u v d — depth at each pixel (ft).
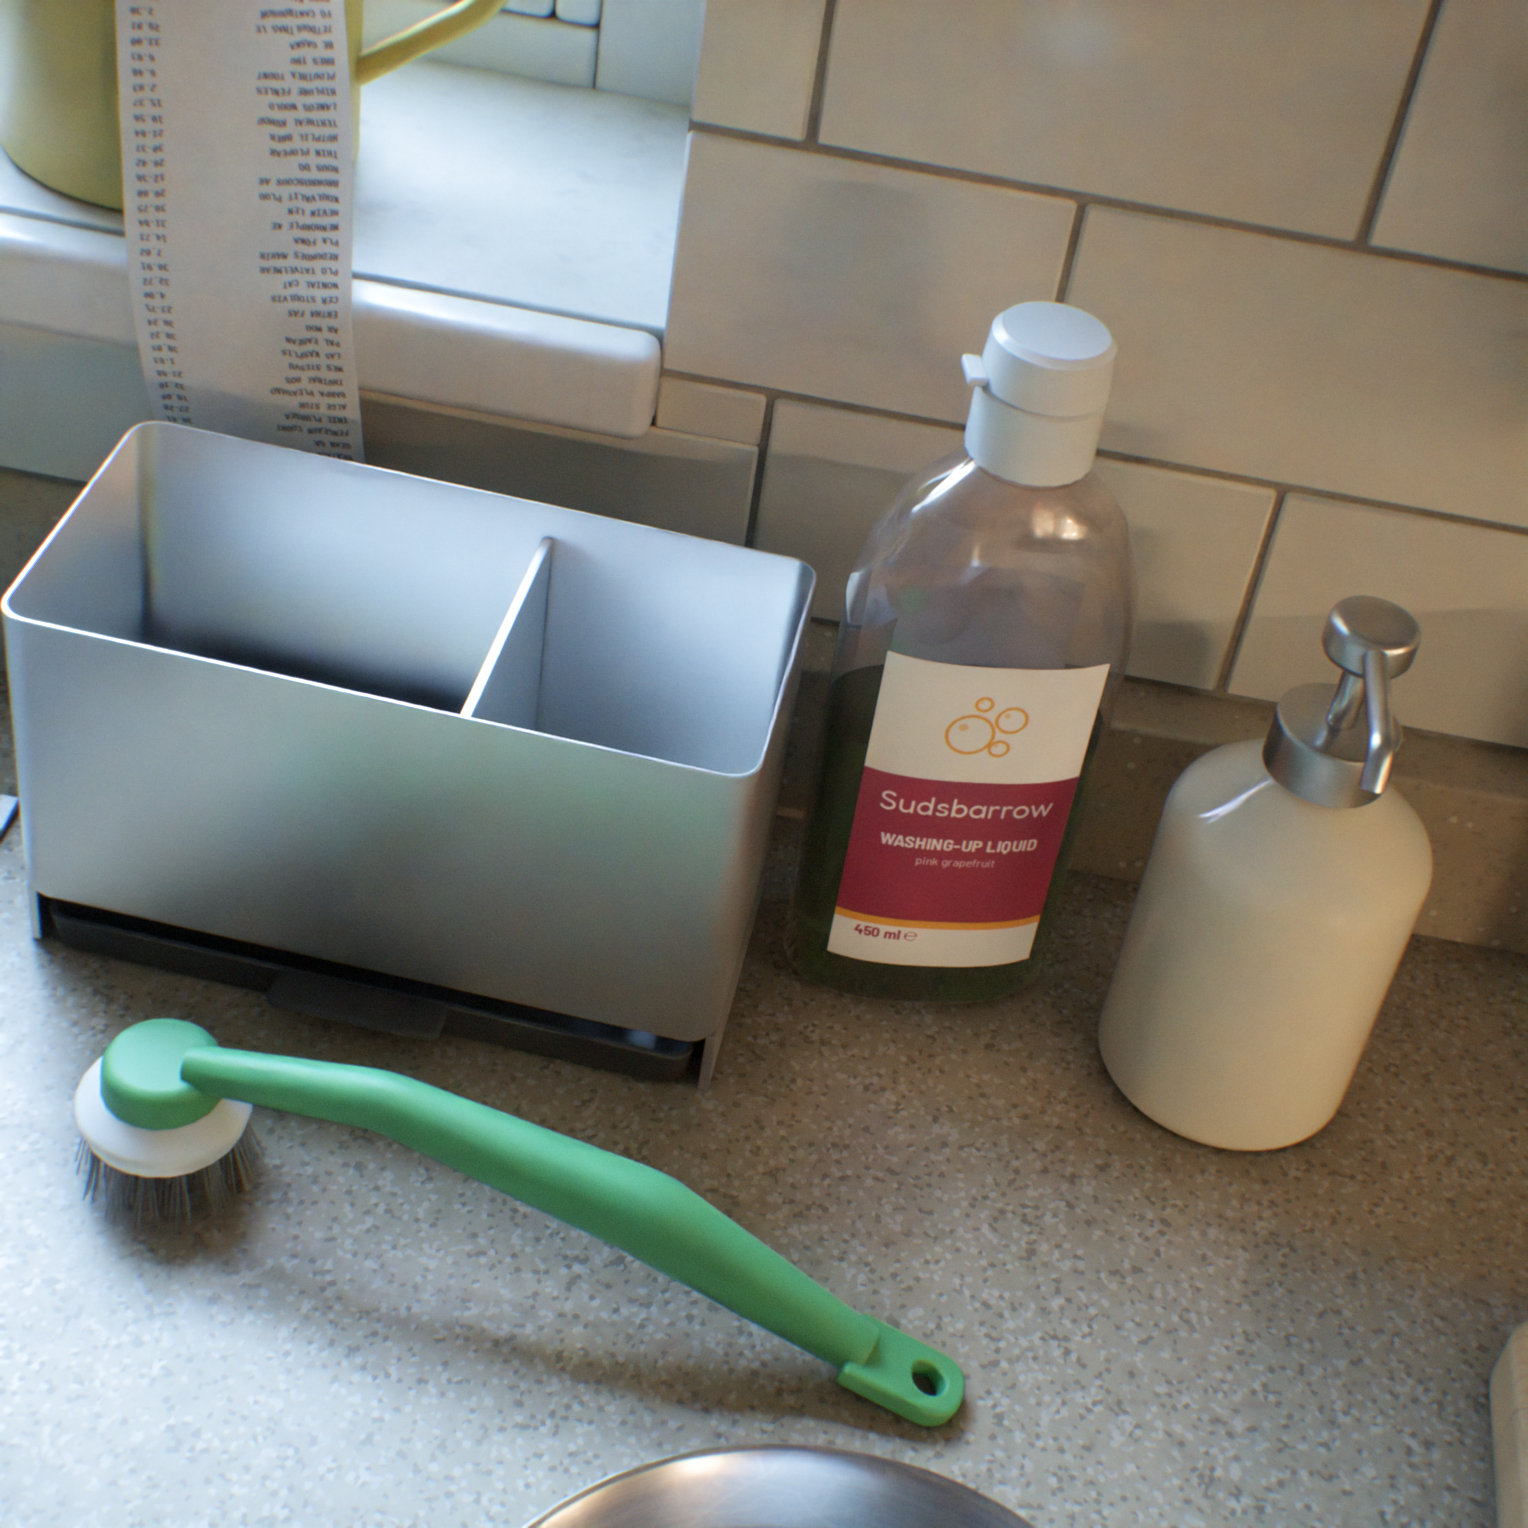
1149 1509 1.978
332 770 2.066
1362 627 2.015
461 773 2.042
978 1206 2.198
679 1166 2.187
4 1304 1.980
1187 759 2.458
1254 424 2.290
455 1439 1.941
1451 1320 2.171
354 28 2.389
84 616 2.235
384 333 2.300
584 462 2.411
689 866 2.061
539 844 2.076
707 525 2.440
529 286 2.358
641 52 2.679
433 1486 1.906
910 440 2.347
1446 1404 2.099
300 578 2.357
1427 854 2.156
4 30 2.307
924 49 2.101
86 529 2.192
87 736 2.092
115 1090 1.995
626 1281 2.082
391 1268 2.059
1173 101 2.102
